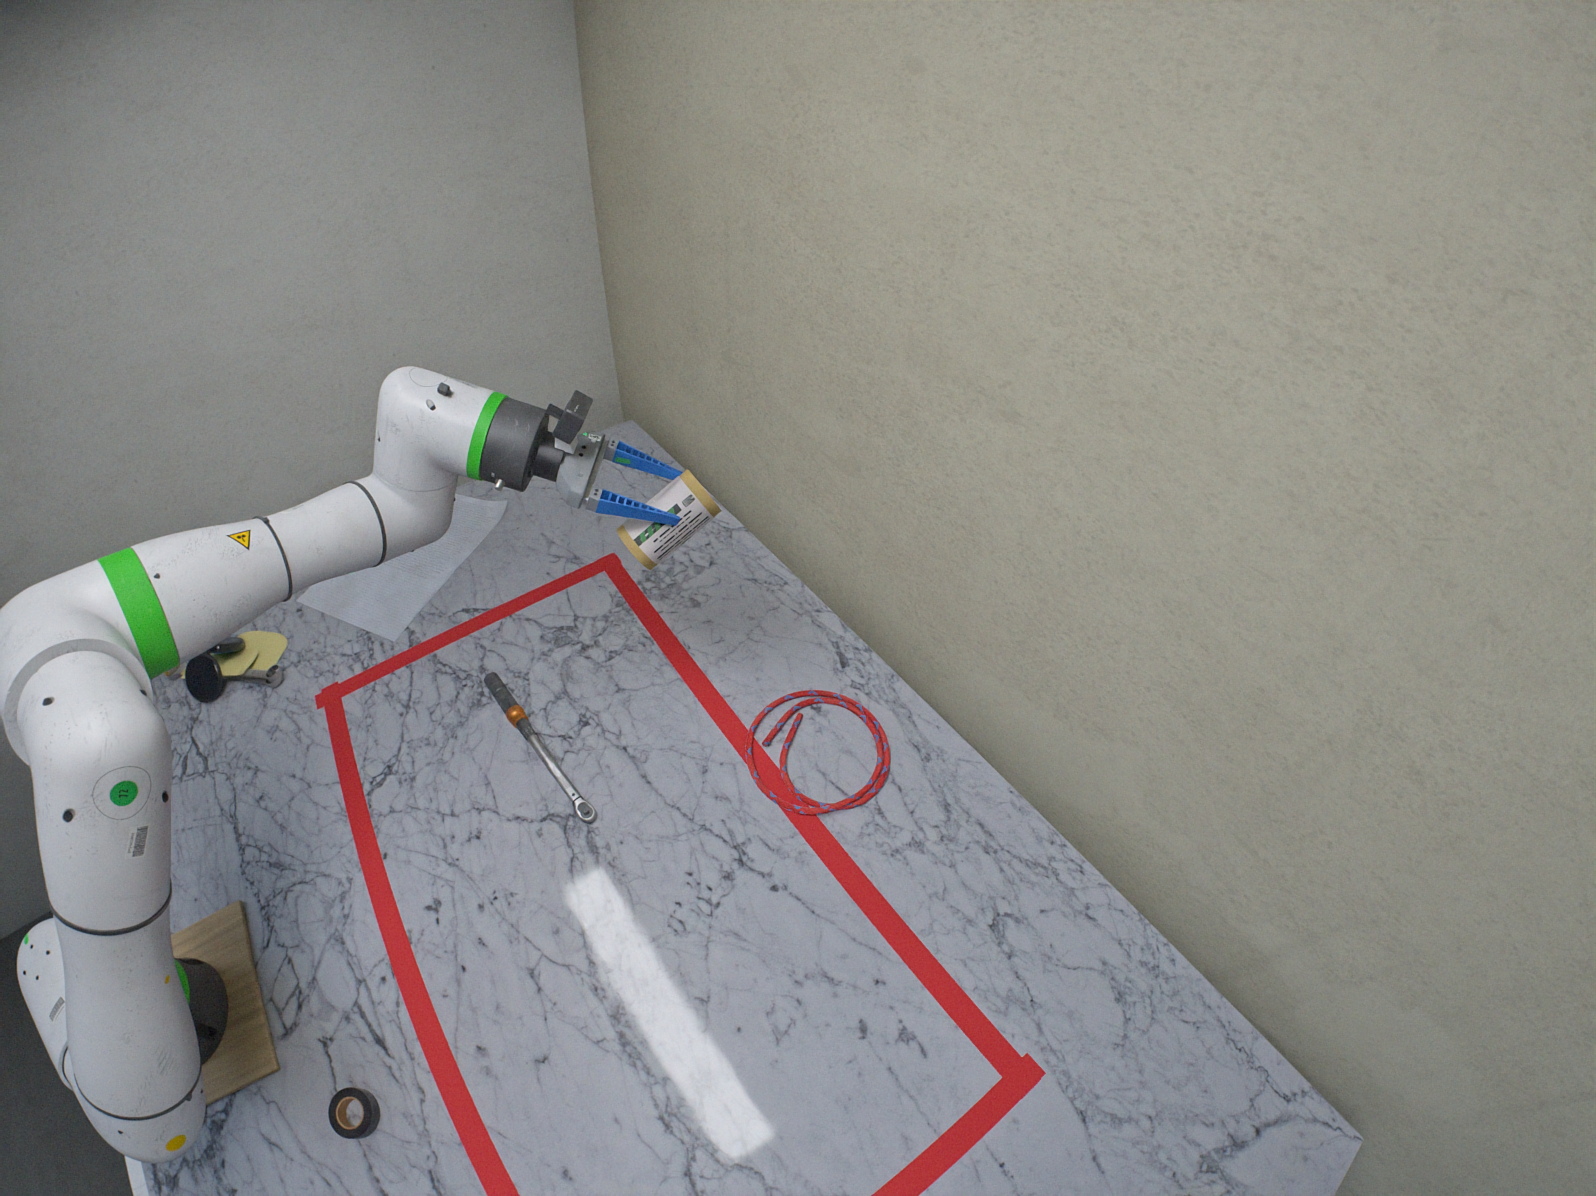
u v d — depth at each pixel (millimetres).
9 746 901
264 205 810
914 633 981
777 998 658
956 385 688
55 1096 809
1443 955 407
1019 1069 595
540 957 675
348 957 644
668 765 867
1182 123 362
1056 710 785
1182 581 556
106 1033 289
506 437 629
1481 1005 372
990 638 836
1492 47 172
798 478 1057
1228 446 461
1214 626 543
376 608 1049
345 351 1072
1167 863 715
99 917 283
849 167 649
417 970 646
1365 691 429
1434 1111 429
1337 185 298
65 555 856
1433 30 195
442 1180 486
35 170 507
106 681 311
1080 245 487
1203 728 598
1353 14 227
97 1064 283
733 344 1030
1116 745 718
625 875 755
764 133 724
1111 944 691
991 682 874
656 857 774
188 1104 350
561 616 1050
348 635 1003
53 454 758
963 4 436
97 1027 286
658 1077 591
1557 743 289
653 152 944
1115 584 627
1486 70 183
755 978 674
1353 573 408
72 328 684
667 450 1474
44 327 646
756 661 997
